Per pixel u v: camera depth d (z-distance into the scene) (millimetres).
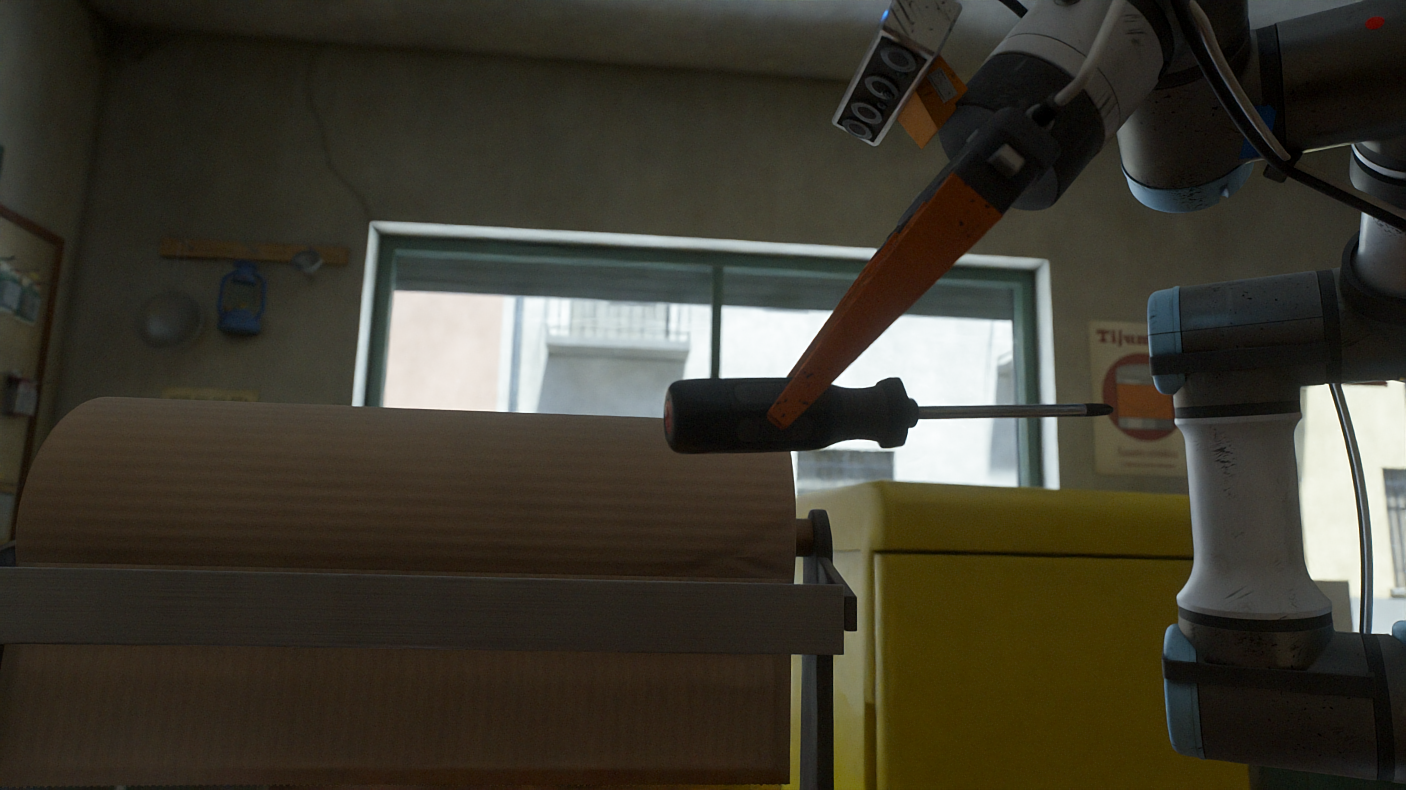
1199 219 3314
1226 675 562
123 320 2864
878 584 1606
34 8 2648
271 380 2879
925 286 322
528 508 472
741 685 471
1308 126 406
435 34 3025
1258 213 3343
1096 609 1702
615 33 2998
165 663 445
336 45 3092
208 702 443
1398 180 432
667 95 3183
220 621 430
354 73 3081
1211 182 446
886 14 330
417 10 2891
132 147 2961
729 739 465
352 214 2997
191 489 458
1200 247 3294
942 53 3067
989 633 1619
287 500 461
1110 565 1731
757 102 3213
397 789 2325
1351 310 531
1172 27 359
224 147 2992
